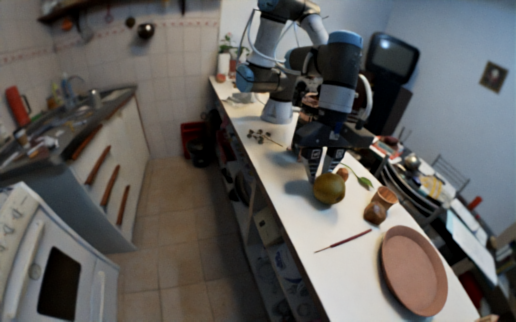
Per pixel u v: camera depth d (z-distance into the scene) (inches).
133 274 32.61
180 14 34.30
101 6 21.31
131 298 28.19
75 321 12.31
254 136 18.09
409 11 36.39
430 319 5.39
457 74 31.24
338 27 50.11
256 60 15.28
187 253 40.21
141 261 35.69
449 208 23.36
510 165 19.30
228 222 49.50
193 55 45.78
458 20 19.70
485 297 22.39
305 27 12.49
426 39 36.80
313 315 17.73
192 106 58.99
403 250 9.31
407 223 11.56
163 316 27.36
